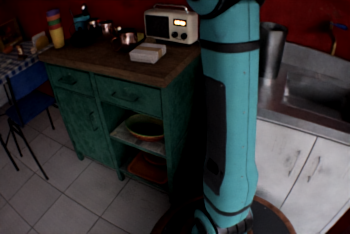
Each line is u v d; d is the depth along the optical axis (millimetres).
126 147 1494
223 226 547
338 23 751
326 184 771
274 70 829
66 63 1040
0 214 1241
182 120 1158
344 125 631
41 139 1860
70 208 1349
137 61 950
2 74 1269
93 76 1041
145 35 1200
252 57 355
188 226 772
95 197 1424
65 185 1491
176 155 1218
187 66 1002
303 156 762
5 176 1516
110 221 1292
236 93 376
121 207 1370
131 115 1288
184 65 961
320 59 872
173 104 1006
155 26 1064
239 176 458
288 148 776
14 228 1176
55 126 1994
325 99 888
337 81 855
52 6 1443
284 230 767
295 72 901
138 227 1264
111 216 1319
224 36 334
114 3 1218
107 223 1280
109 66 926
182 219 845
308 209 890
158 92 914
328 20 770
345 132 604
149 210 1354
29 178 1524
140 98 978
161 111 967
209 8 317
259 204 874
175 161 1230
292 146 763
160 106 953
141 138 1200
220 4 303
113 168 1476
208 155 497
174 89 973
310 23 824
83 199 1408
